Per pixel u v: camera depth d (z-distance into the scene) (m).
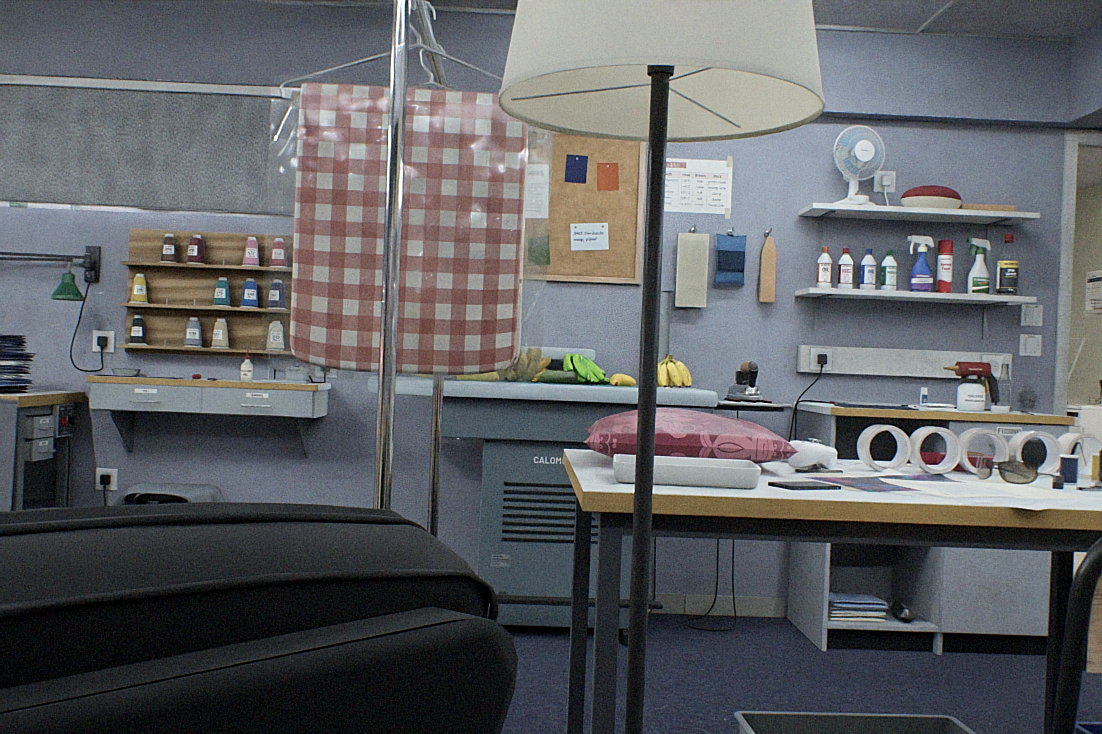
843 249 4.202
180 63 4.174
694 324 4.310
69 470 4.100
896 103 4.245
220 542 0.692
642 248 4.303
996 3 3.897
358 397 4.278
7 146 4.182
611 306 4.301
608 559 1.679
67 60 4.163
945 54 4.248
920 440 2.185
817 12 4.072
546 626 3.844
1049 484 2.056
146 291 4.202
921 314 4.332
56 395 3.969
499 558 3.835
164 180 4.202
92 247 4.237
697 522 1.687
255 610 0.682
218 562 0.673
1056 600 2.413
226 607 0.665
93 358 4.251
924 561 3.978
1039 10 3.952
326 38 4.188
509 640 0.799
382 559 0.774
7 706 0.534
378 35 4.193
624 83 1.462
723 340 4.313
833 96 4.238
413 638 0.719
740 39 1.114
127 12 4.168
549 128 1.423
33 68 4.160
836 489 1.801
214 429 4.265
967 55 4.251
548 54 1.155
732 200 4.311
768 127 1.398
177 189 4.200
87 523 0.664
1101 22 4.036
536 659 3.560
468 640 0.760
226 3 4.177
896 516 1.660
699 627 4.094
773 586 4.324
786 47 1.146
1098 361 7.226
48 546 0.618
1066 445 2.200
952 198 4.148
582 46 1.128
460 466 4.290
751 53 1.117
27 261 4.243
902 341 4.331
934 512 1.662
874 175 4.165
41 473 4.175
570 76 1.431
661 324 4.201
